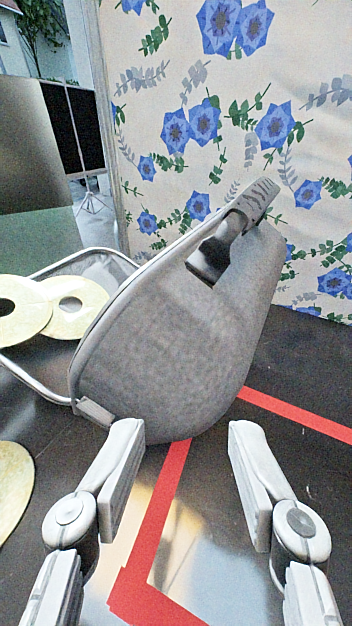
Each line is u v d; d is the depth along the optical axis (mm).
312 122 316
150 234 553
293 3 257
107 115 396
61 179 626
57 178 619
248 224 108
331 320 517
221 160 389
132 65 350
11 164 542
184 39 310
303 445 309
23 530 229
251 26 280
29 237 690
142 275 106
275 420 333
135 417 118
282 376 392
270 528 53
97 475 61
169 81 346
